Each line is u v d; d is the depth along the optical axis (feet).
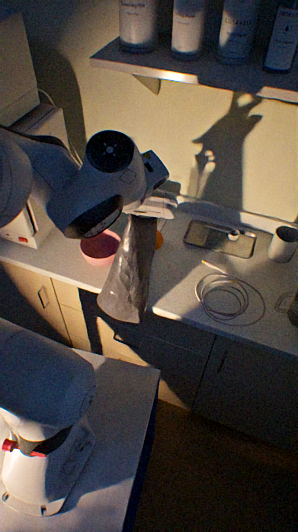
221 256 3.704
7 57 2.784
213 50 2.673
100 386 2.719
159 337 3.741
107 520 2.176
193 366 3.927
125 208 2.100
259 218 3.832
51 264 3.622
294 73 2.402
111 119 3.703
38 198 1.814
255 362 3.370
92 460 2.389
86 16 3.057
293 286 3.453
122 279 2.949
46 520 2.175
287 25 2.151
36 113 3.280
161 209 2.280
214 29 2.765
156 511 4.447
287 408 3.797
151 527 4.341
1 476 2.301
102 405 2.626
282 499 4.535
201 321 3.192
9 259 3.682
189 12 2.287
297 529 4.335
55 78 3.606
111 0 2.893
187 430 5.068
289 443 4.455
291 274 3.551
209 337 3.361
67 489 2.256
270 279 3.508
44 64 3.539
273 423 4.207
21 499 2.215
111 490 2.278
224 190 3.806
